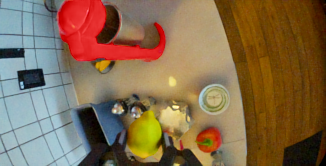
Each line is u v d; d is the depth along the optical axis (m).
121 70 0.527
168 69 0.472
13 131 0.312
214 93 0.426
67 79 0.598
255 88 1.119
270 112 1.084
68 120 0.548
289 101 1.007
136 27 0.319
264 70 1.075
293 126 0.998
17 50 0.365
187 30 0.438
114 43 0.279
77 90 0.616
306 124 0.936
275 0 0.943
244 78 1.145
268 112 1.092
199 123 0.459
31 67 0.435
